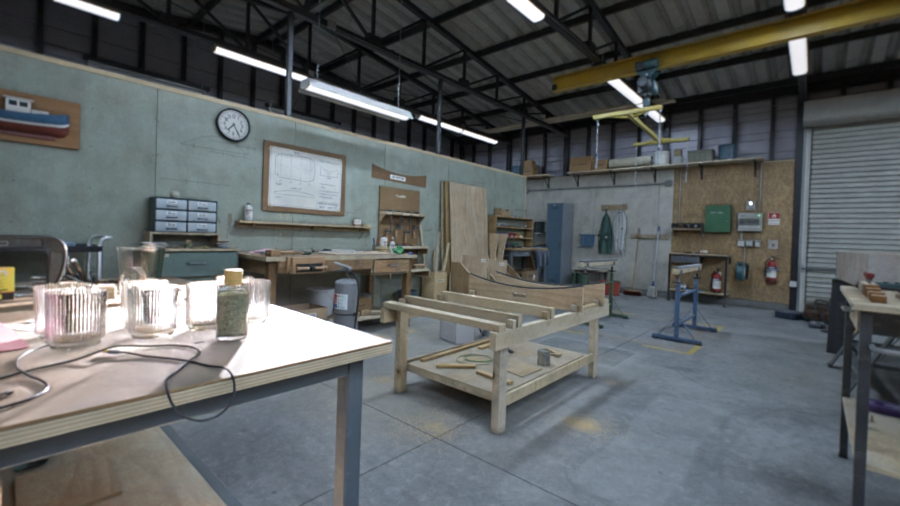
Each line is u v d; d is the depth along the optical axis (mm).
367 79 8174
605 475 1802
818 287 6292
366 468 1793
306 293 4491
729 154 6856
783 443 2152
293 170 4317
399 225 5436
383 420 2260
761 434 2247
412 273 5671
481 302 2802
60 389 550
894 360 3006
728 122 7188
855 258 3475
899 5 3600
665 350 3938
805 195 6378
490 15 5748
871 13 3713
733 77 6684
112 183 3223
